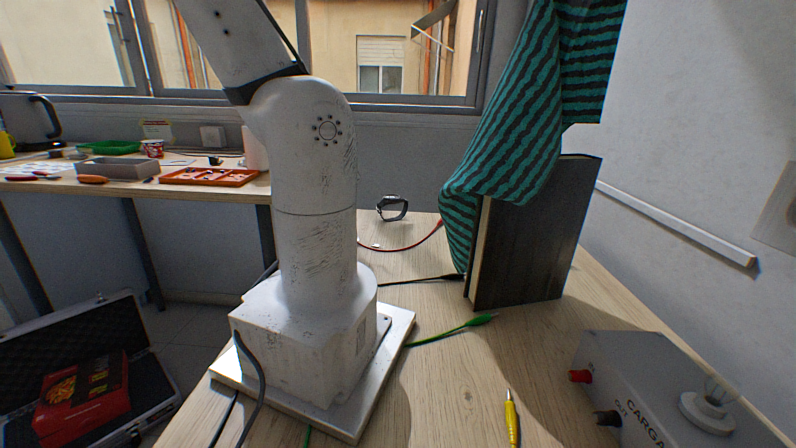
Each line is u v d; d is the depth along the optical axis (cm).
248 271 161.2
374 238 63.9
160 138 136.4
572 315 43.2
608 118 61.3
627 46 56.8
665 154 47.2
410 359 35.4
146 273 154.0
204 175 92.6
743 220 35.7
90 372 105.7
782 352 31.2
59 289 123.7
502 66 116.5
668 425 22.9
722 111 38.7
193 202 147.8
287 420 28.4
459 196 40.3
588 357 31.3
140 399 109.9
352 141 25.9
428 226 70.4
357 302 30.8
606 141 61.6
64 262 125.1
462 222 41.9
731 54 37.9
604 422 26.6
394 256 57.3
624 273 54.7
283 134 23.3
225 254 158.1
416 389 31.8
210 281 165.5
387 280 50.0
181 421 28.0
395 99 128.3
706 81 41.1
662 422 23.1
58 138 125.5
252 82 29.5
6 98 111.4
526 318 42.4
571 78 35.7
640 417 24.6
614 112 59.6
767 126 33.7
